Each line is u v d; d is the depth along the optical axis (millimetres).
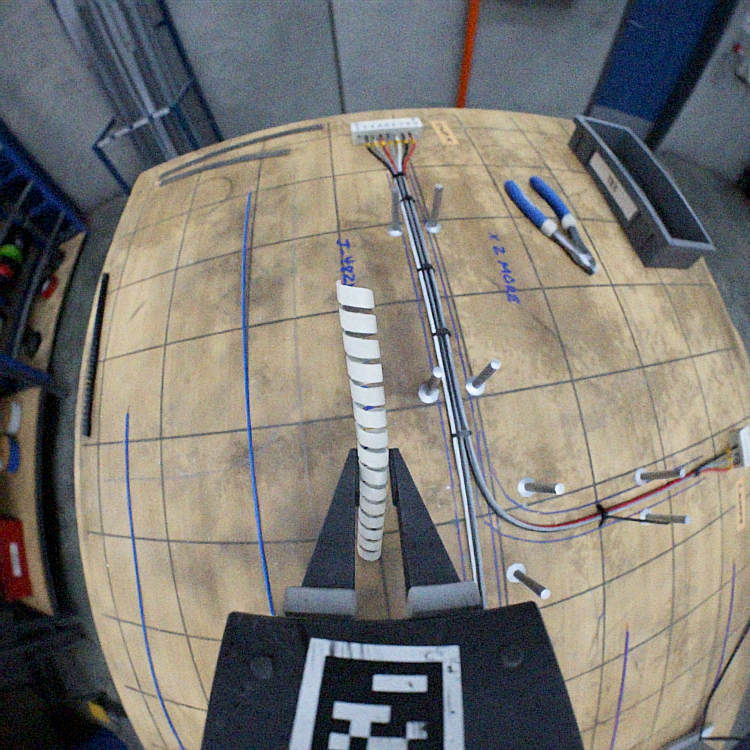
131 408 284
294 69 1218
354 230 332
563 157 373
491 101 1513
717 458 232
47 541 1010
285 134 396
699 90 944
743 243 1424
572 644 204
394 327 297
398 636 70
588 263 298
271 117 1497
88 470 266
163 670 202
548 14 850
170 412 282
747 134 1056
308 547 245
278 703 51
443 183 351
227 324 306
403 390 280
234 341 300
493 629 70
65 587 942
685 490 236
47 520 1044
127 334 310
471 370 283
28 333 1225
